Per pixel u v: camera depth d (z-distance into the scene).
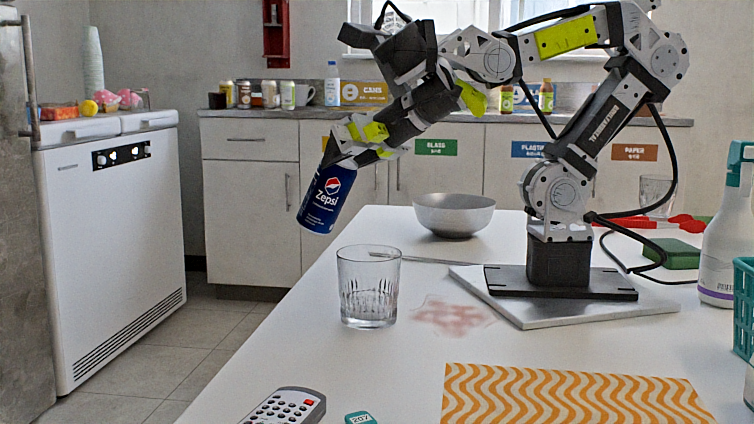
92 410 2.052
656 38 0.887
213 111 2.802
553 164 0.912
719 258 0.904
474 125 2.666
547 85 2.621
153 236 2.615
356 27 0.858
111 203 2.303
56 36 3.047
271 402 0.598
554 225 0.981
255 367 0.717
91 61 2.607
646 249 1.161
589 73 3.009
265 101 2.880
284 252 2.898
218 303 3.015
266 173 2.836
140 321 2.537
